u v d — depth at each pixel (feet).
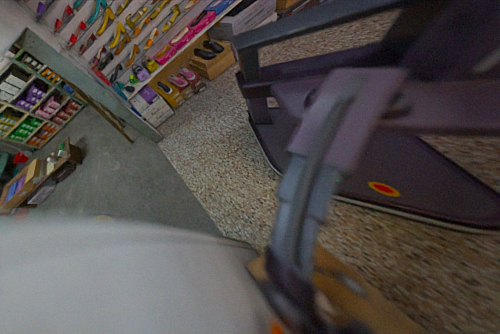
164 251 1.277
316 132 2.112
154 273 1.061
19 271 0.598
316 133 2.108
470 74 2.204
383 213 3.553
